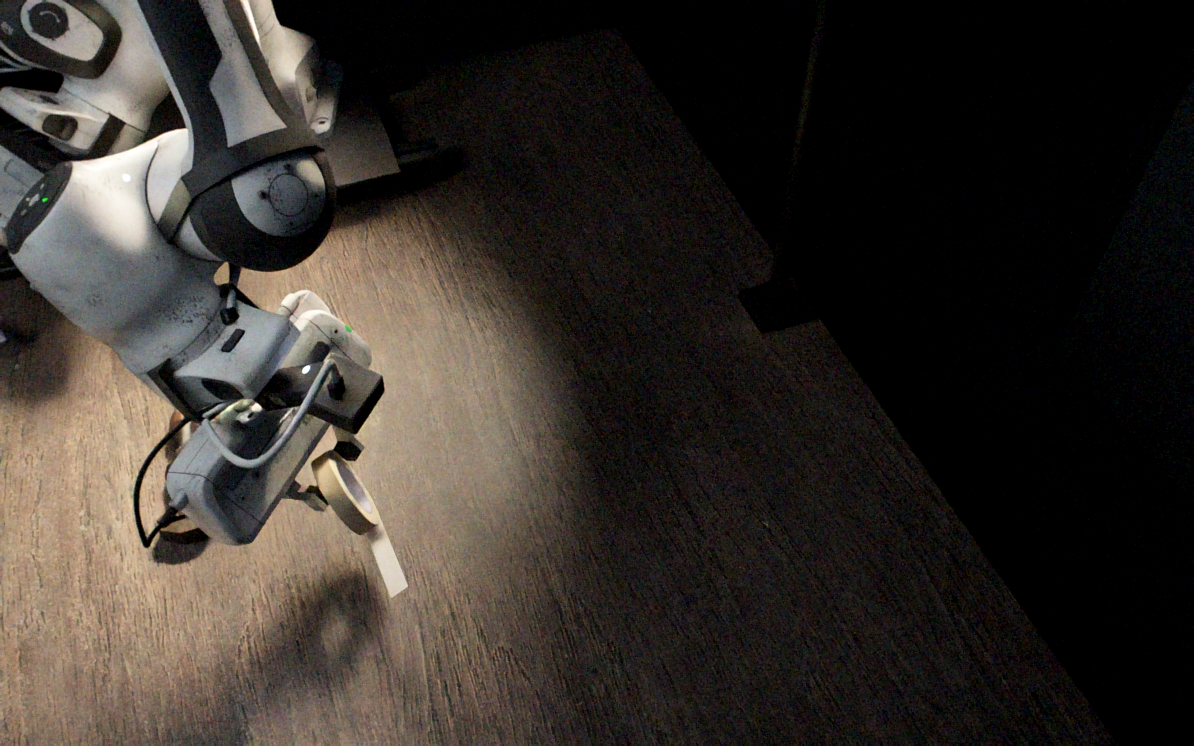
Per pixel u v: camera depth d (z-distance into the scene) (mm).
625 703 828
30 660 857
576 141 1316
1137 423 2116
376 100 1379
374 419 1021
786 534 930
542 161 1289
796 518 941
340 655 857
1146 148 1896
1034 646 856
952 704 824
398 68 1364
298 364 820
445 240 1194
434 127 1338
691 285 1141
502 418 1021
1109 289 2085
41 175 1021
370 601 890
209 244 676
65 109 989
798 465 980
